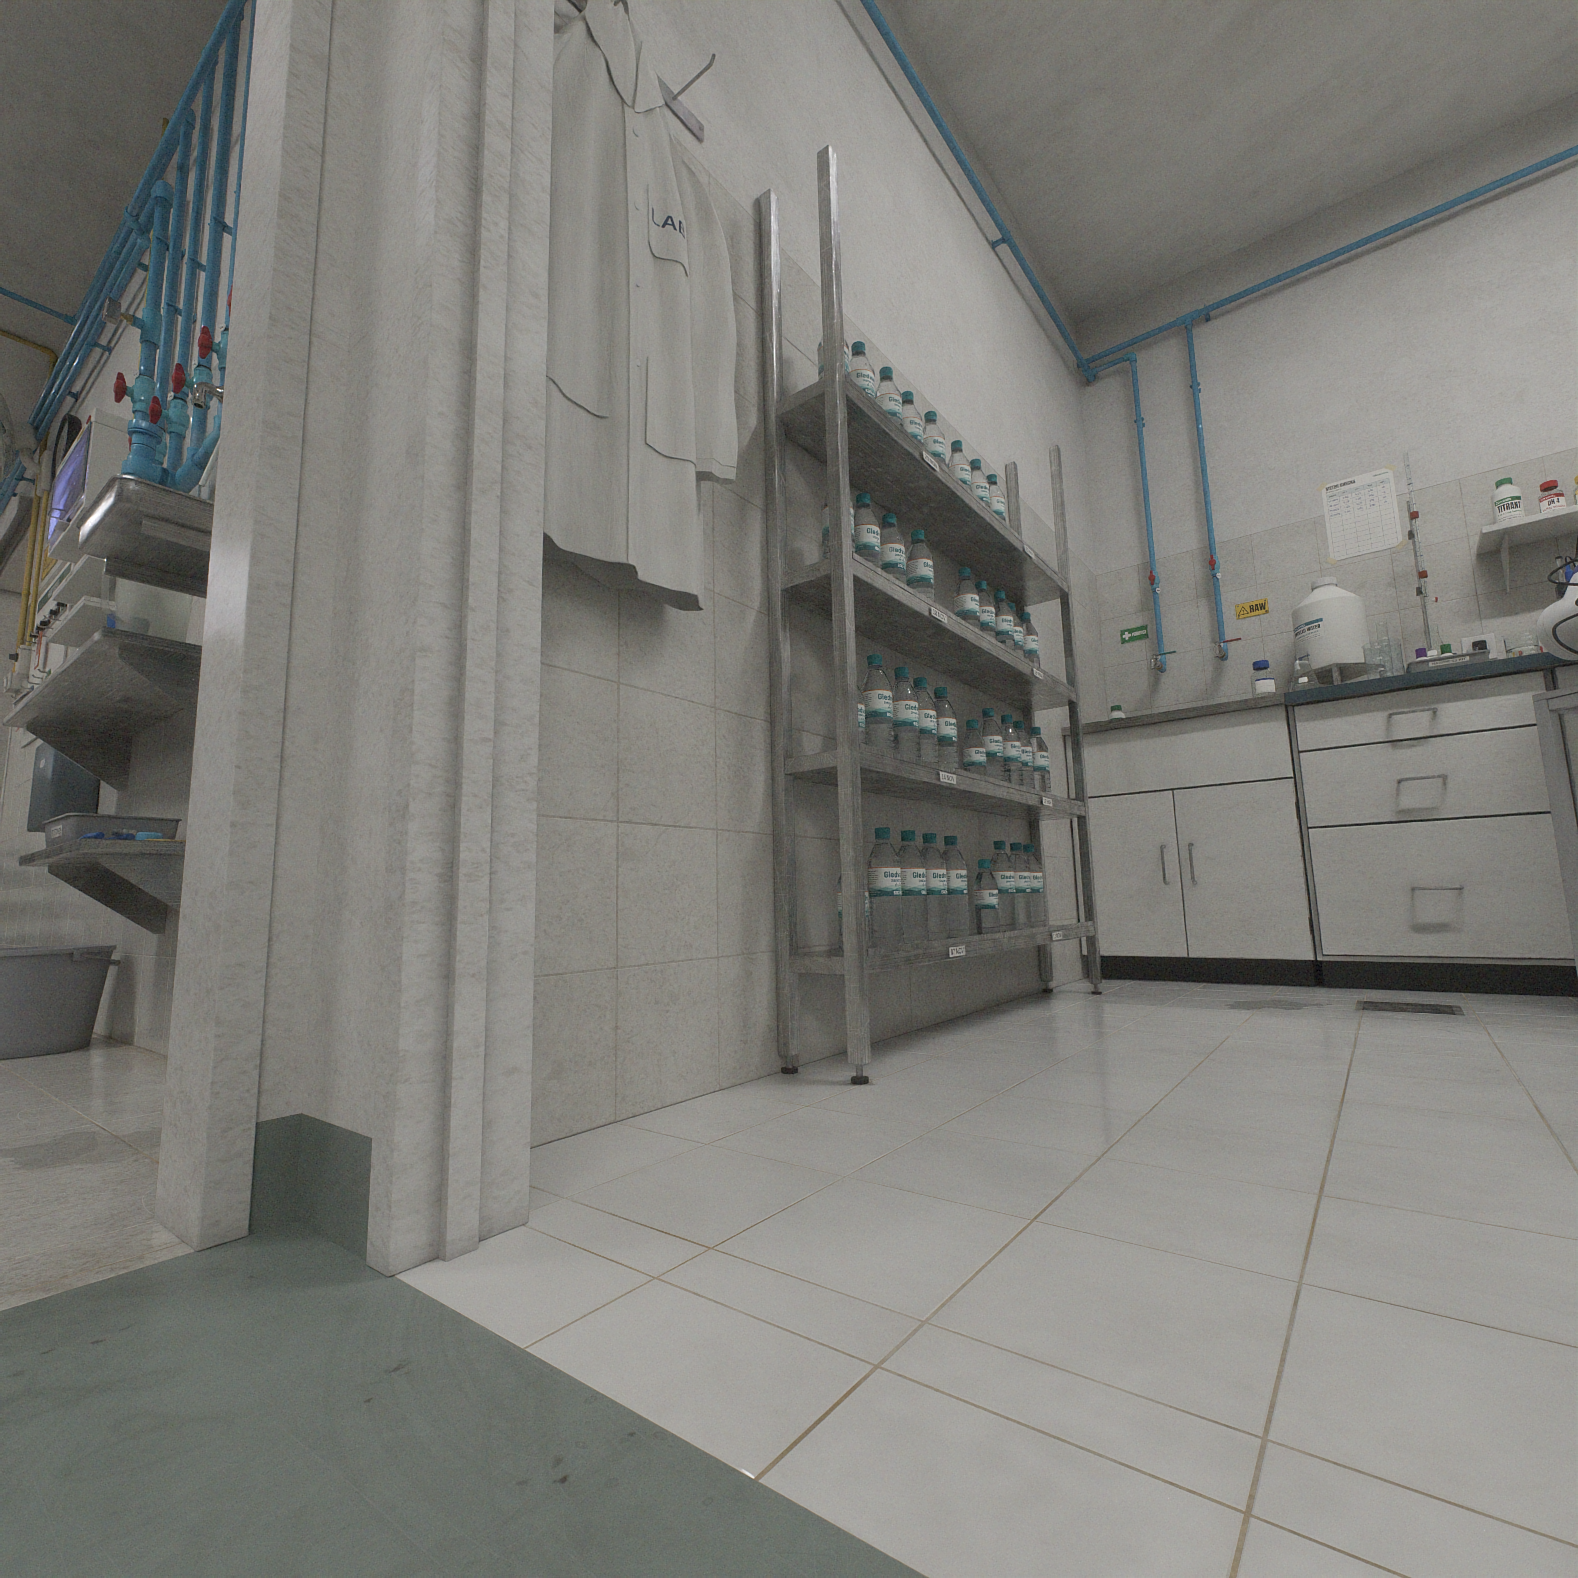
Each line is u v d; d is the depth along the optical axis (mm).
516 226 837
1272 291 3029
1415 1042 1445
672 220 1221
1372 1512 366
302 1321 563
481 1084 692
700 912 1226
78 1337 549
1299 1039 1503
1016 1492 384
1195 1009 1913
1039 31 2313
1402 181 2802
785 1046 1326
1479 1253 618
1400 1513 365
